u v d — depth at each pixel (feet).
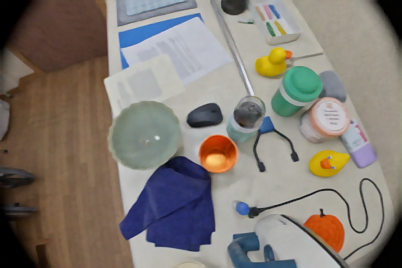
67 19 4.046
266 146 1.571
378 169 1.478
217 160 1.539
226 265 1.302
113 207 4.195
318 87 1.284
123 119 1.389
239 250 1.029
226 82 1.769
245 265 0.822
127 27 2.022
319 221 1.363
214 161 1.537
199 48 1.880
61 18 3.961
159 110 1.427
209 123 1.584
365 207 1.371
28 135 4.793
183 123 1.651
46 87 5.263
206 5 2.097
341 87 1.508
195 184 1.317
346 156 1.352
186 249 1.317
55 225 4.059
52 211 4.162
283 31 1.911
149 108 1.429
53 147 4.669
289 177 1.488
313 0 1.778
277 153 1.551
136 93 1.746
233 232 1.374
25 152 4.639
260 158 1.541
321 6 1.702
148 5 2.074
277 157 1.540
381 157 1.465
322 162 1.278
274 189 1.463
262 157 1.543
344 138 1.513
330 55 1.800
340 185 1.453
